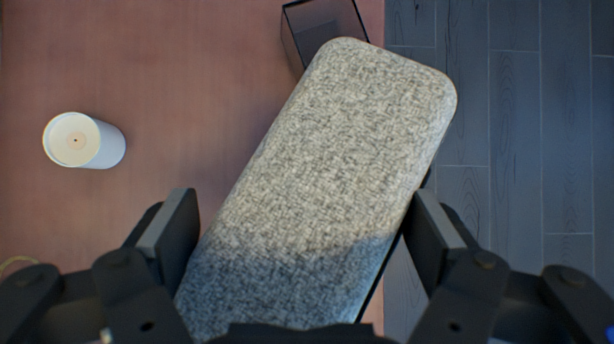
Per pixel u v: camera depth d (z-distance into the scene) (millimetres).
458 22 1281
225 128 450
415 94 135
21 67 432
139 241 103
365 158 128
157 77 445
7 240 425
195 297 118
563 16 1315
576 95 1310
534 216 1282
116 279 88
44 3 437
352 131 131
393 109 133
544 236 1283
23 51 433
